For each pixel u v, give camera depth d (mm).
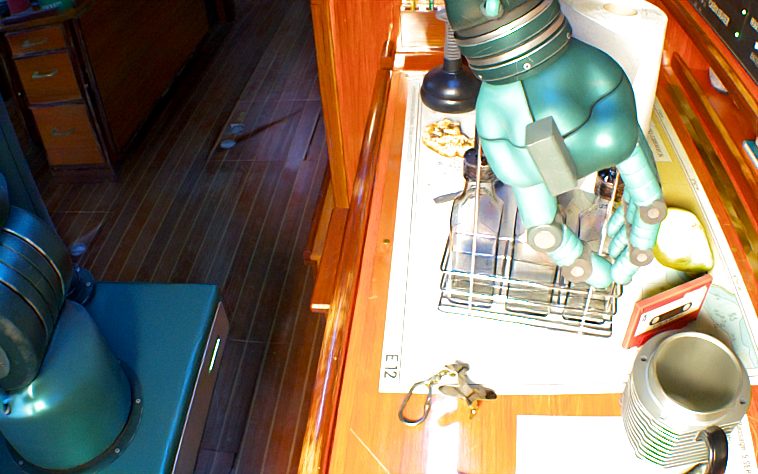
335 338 604
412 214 772
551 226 379
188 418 630
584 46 314
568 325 618
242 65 3006
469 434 543
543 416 550
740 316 611
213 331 723
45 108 2113
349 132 1234
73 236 2115
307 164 2330
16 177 611
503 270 606
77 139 2199
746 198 752
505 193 792
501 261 703
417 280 689
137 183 2324
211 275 1927
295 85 2801
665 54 1036
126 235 2097
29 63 1985
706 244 638
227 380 1627
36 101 2095
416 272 699
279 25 3357
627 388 498
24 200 630
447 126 891
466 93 917
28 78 2028
